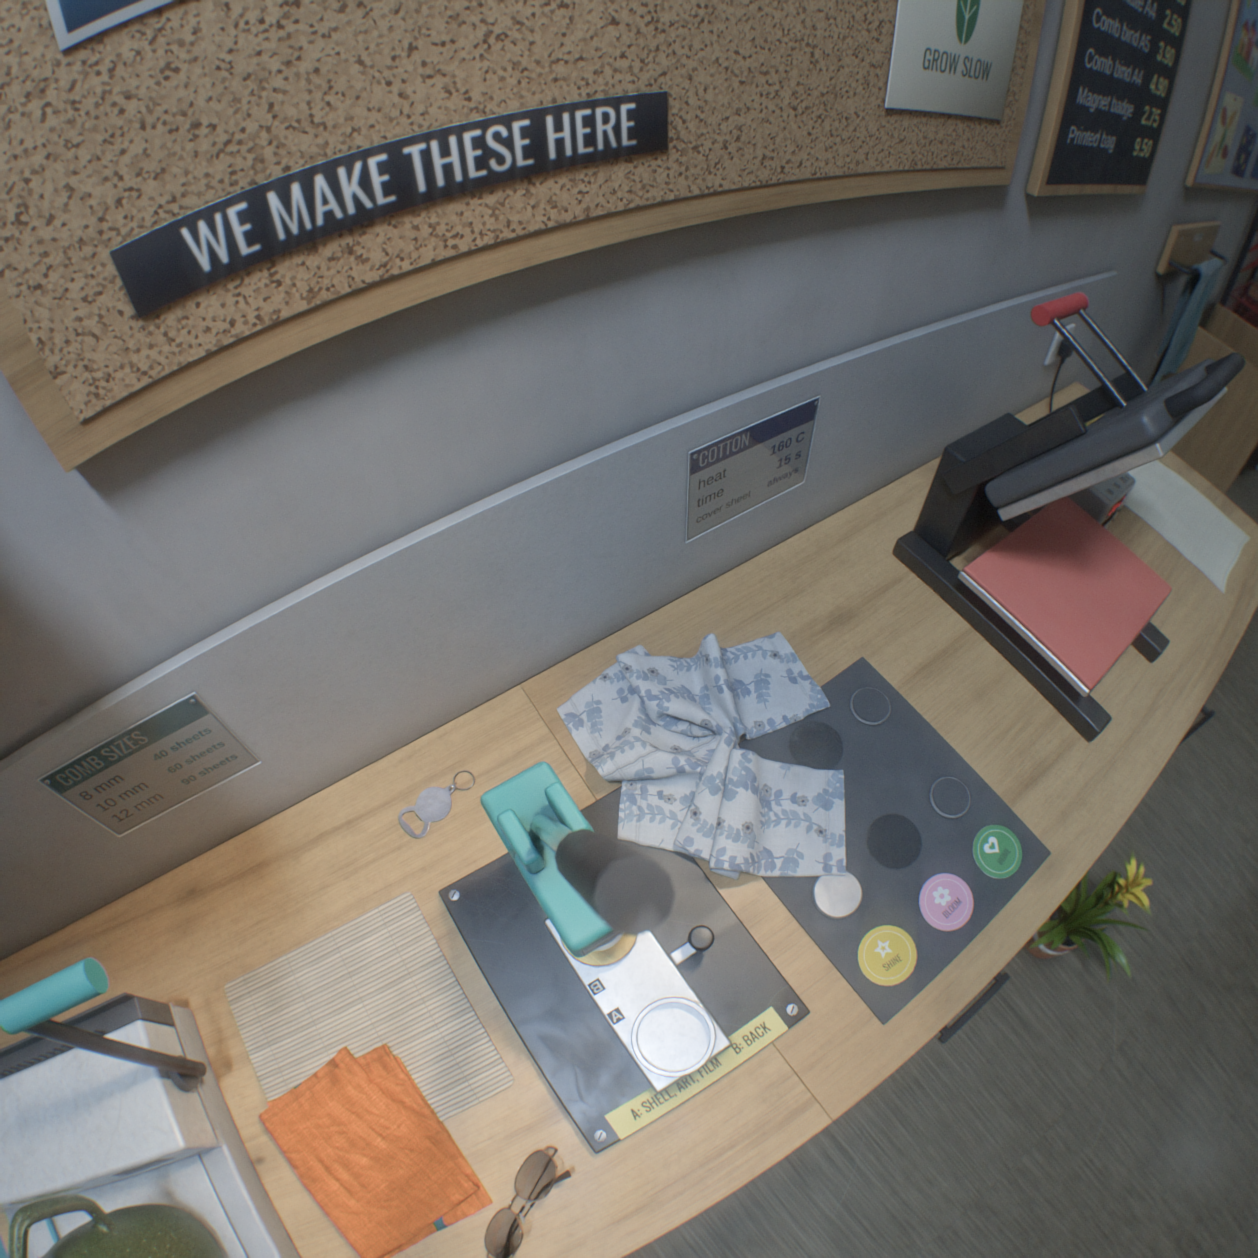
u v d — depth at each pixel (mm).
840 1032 575
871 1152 1104
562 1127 529
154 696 518
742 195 506
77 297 280
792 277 636
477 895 671
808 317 693
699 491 781
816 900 658
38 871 543
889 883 666
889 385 853
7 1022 283
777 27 389
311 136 303
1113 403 707
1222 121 847
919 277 746
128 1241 296
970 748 762
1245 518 1010
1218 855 1405
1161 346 1388
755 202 518
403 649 680
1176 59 622
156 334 330
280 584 550
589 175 423
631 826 713
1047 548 830
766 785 731
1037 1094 1122
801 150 495
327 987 610
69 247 257
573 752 787
